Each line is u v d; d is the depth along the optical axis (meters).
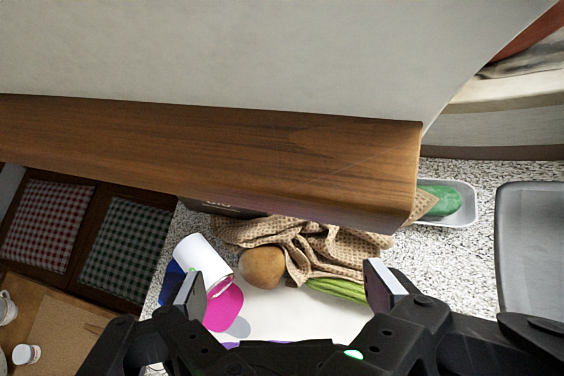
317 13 0.084
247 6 0.088
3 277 1.396
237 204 0.140
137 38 0.114
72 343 0.889
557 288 0.515
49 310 0.950
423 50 0.085
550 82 0.477
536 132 0.541
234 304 0.632
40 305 0.966
